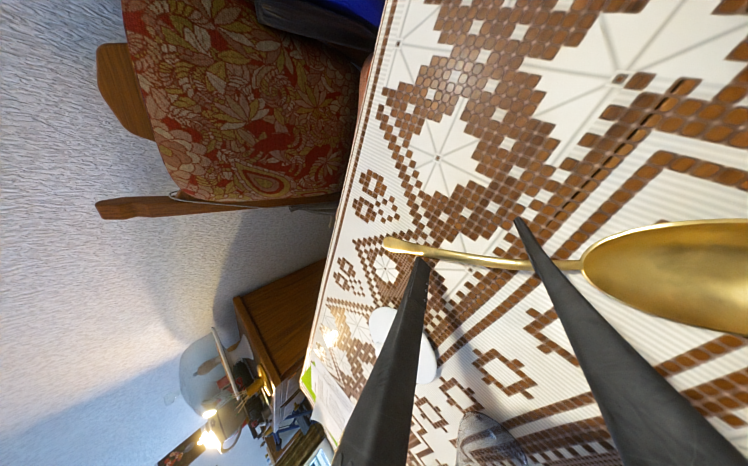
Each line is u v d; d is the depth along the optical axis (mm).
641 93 83
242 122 327
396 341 109
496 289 143
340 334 329
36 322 388
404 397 95
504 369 152
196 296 647
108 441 682
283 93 345
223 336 858
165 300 574
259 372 627
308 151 444
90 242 389
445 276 168
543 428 142
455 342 177
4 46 234
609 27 84
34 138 283
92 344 487
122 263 448
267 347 666
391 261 208
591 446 125
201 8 235
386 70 156
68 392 501
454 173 143
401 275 204
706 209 78
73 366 479
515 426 158
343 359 345
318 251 1076
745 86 68
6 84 247
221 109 299
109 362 543
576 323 58
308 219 868
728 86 69
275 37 299
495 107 118
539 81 103
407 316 122
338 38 323
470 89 125
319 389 474
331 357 381
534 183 115
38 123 280
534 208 117
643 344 99
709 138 75
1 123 258
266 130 361
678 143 79
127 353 569
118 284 464
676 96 78
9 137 268
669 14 74
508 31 107
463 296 162
